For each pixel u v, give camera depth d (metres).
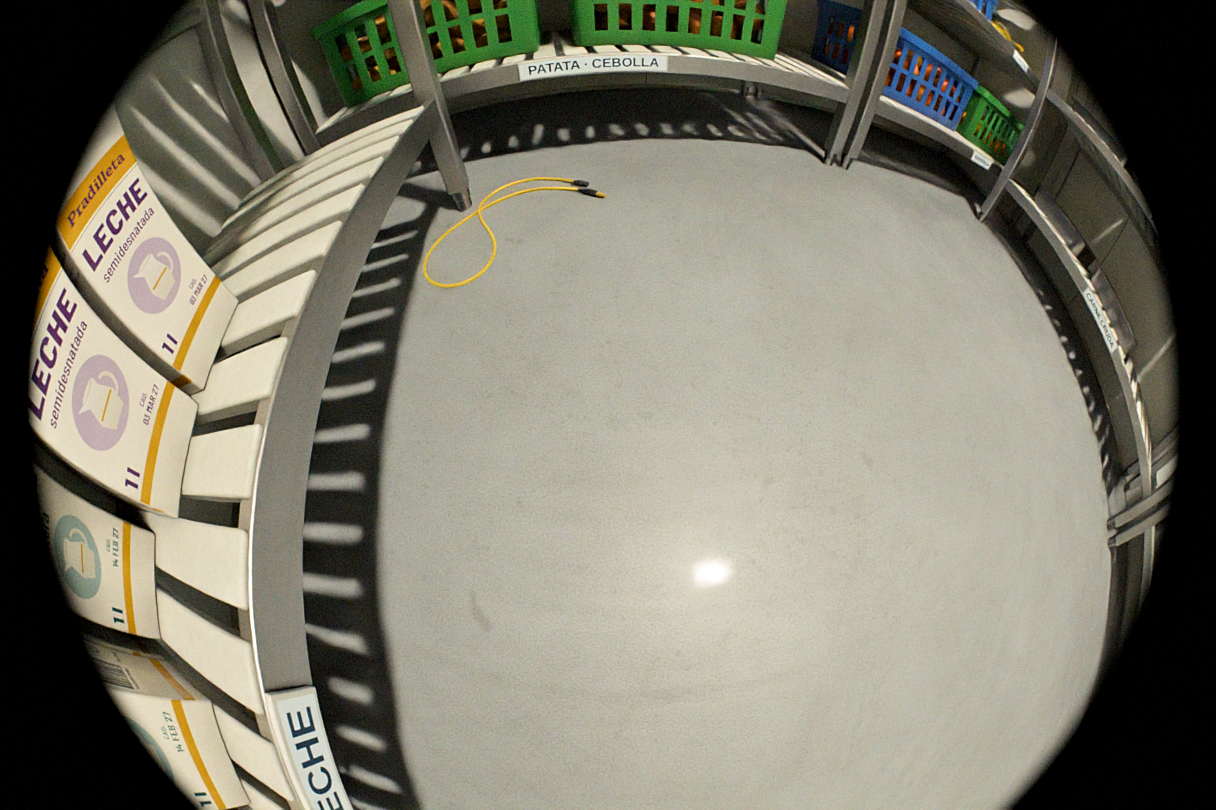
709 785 0.170
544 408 0.332
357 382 0.354
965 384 0.328
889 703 0.179
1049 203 0.288
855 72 0.358
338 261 0.178
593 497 0.294
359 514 0.286
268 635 0.081
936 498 0.268
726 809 0.153
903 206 0.523
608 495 0.295
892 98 0.425
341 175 0.217
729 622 0.242
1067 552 0.175
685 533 0.278
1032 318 0.397
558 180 0.512
